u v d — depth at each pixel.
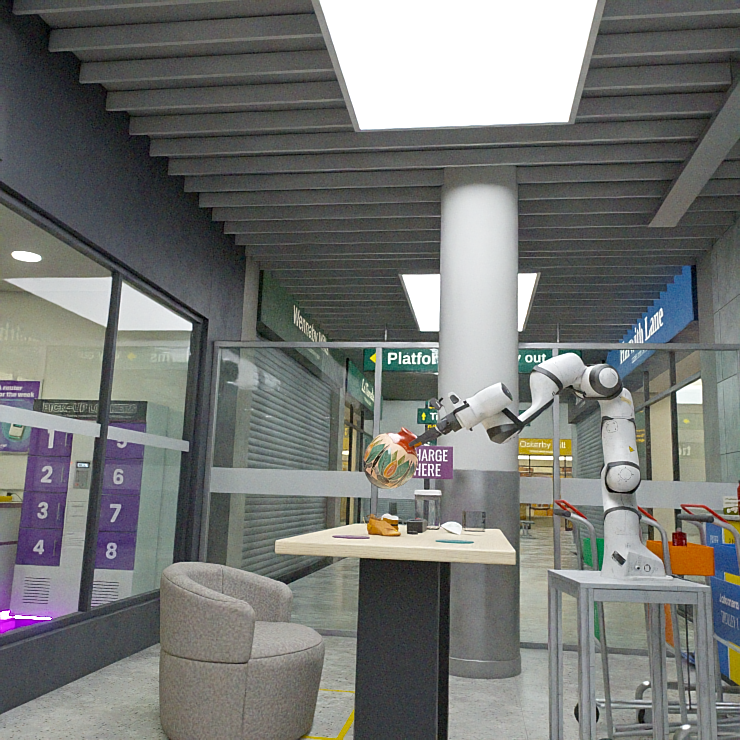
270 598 3.753
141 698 3.811
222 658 3.075
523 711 3.816
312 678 3.275
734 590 3.269
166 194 5.248
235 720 3.057
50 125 3.826
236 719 3.058
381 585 2.028
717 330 6.247
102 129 4.352
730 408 5.909
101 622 4.388
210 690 3.068
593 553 3.209
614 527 2.431
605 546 2.456
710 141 4.373
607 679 3.099
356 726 1.971
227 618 3.094
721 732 2.918
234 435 6.757
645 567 2.393
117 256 4.545
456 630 4.570
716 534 4.750
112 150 4.473
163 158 5.194
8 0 3.478
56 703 3.673
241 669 3.075
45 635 3.825
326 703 3.837
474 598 4.564
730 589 3.321
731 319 5.903
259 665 3.094
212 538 6.217
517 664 4.601
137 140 4.798
